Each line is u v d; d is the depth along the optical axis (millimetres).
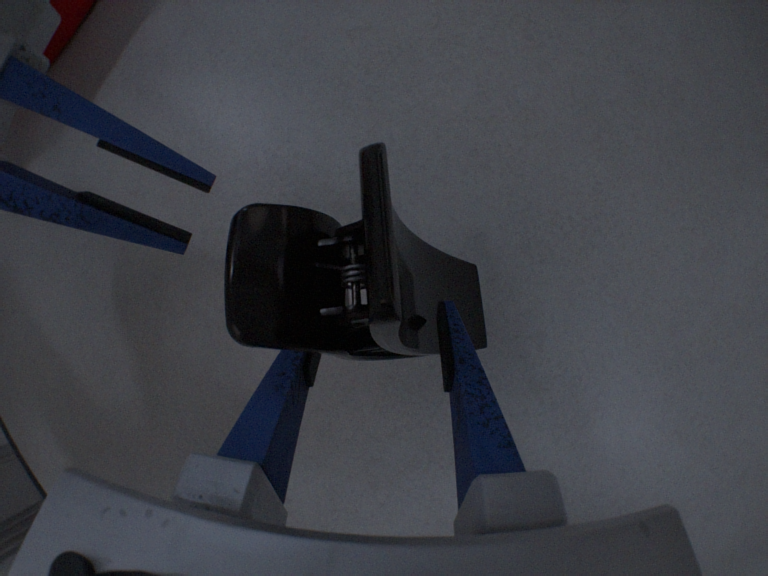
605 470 193
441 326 101
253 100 218
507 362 201
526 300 199
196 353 229
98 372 245
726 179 175
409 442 210
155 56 230
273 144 216
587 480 195
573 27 186
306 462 220
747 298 175
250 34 217
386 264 53
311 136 213
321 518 220
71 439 258
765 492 169
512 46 193
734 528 174
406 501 212
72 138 246
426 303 115
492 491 51
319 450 218
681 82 176
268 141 217
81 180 244
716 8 163
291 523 224
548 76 191
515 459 59
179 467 236
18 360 270
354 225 85
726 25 163
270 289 76
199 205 225
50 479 271
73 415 255
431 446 208
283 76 214
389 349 83
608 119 187
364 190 57
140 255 234
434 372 207
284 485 69
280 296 77
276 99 215
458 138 201
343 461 216
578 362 195
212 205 223
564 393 197
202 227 225
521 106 195
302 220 85
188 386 231
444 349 93
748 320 175
